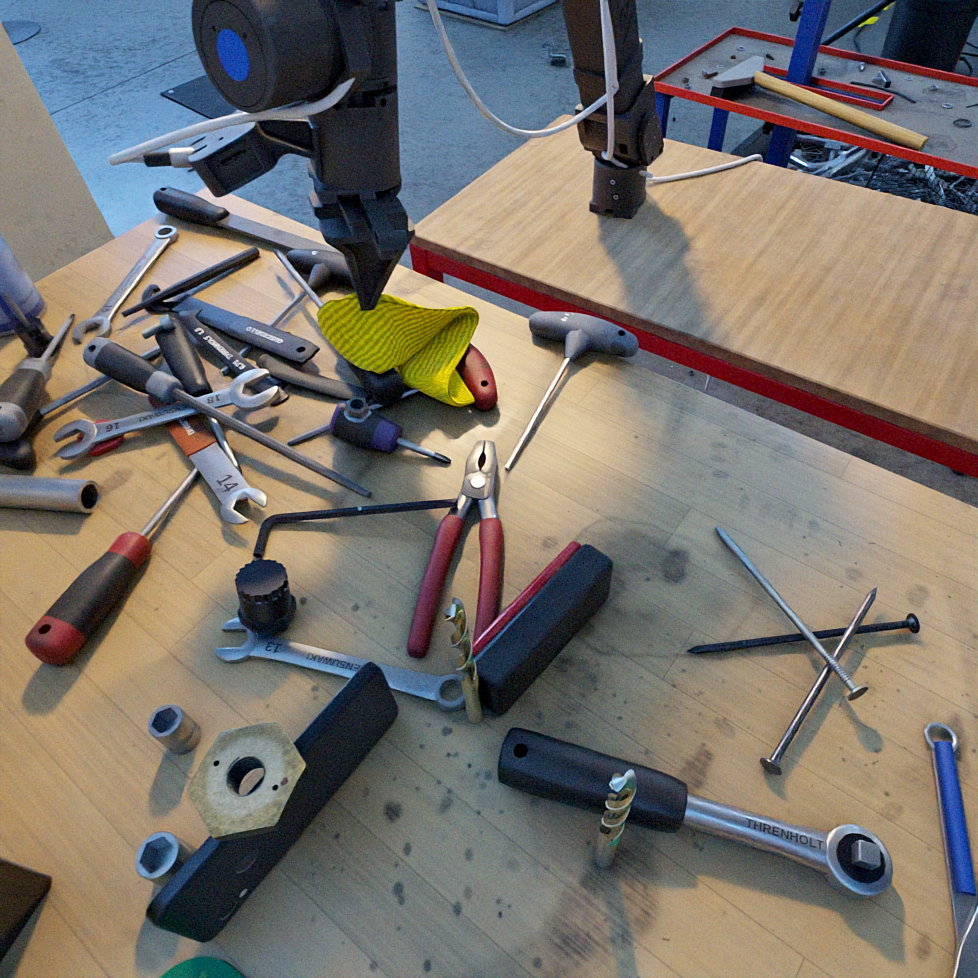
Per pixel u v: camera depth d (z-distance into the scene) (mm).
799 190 845
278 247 753
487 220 846
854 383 639
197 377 595
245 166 434
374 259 513
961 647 430
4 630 478
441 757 408
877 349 665
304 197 2477
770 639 434
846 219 802
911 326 682
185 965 348
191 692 442
